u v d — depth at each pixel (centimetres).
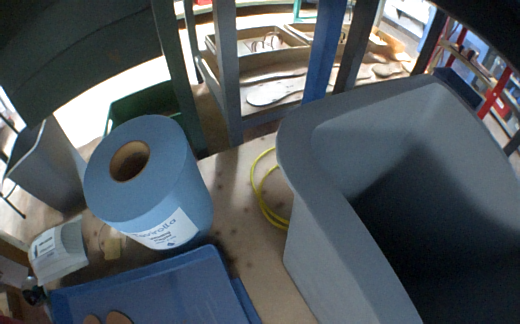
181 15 140.9
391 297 5.9
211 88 70.8
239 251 38.9
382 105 13.1
